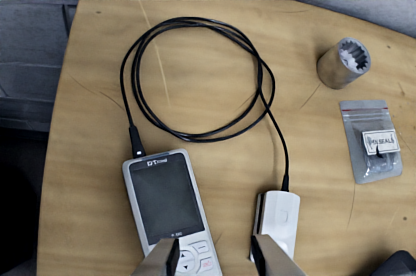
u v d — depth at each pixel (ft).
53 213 0.920
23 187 2.973
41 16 1.489
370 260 1.107
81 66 1.042
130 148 1.018
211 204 1.032
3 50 1.785
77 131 0.993
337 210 1.122
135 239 0.958
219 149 1.080
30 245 3.317
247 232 1.036
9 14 1.441
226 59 1.162
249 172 1.084
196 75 1.122
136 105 1.053
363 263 1.098
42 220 0.908
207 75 1.131
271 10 1.260
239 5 1.232
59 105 0.997
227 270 0.994
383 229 1.148
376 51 1.343
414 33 1.466
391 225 1.160
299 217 1.085
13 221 2.637
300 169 1.126
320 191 1.124
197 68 1.129
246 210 1.052
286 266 0.367
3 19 1.476
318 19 1.305
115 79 1.057
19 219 2.846
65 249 0.904
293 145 1.141
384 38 1.377
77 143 0.984
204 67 1.136
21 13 1.446
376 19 1.414
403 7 1.292
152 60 1.101
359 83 1.274
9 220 2.510
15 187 2.678
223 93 1.129
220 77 1.140
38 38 1.685
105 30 1.089
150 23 1.132
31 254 3.360
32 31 1.613
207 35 1.169
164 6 1.160
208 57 1.148
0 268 2.203
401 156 1.243
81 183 0.960
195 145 1.065
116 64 1.070
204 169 1.053
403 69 1.361
